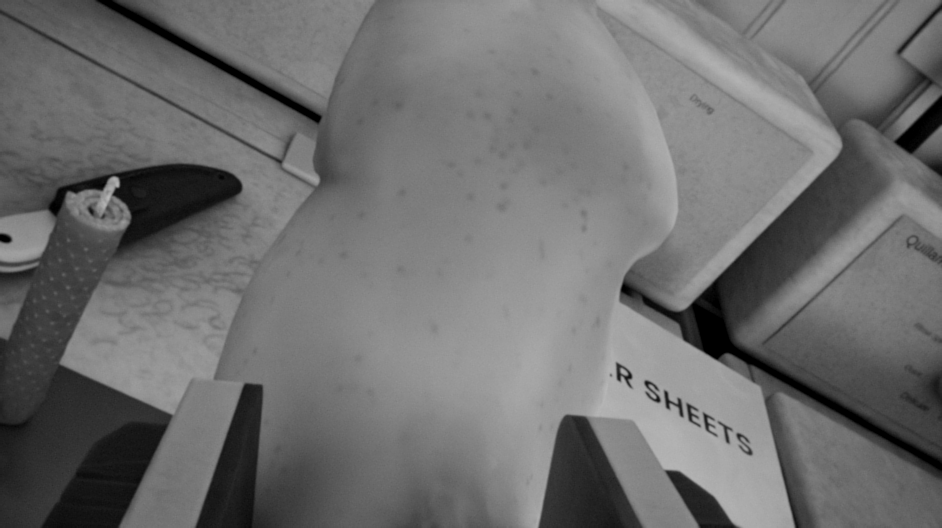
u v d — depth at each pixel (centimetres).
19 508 29.3
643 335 49.3
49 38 48.8
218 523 6.4
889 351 67.5
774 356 68.4
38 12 49.6
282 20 54.0
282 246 11.5
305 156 53.6
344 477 9.4
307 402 10.0
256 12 53.8
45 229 36.5
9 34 46.8
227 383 8.7
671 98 56.2
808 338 67.0
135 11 54.4
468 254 10.5
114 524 6.8
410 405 9.8
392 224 10.5
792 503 56.0
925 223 61.2
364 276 10.4
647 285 64.9
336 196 11.0
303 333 10.4
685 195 60.2
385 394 9.8
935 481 66.6
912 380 69.1
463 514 9.1
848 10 76.3
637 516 7.4
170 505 6.5
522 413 10.4
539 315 10.7
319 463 9.6
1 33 46.4
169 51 54.3
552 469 9.6
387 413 9.7
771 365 69.2
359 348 10.1
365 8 53.5
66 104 45.4
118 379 35.5
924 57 77.6
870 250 62.3
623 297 64.6
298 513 9.3
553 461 9.6
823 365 68.5
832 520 54.0
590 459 8.3
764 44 78.3
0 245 34.5
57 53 47.9
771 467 47.0
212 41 55.2
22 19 48.3
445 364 10.0
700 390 48.6
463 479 9.4
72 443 32.2
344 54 55.2
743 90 56.1
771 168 58.8
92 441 32.7
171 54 54.2
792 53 78.7
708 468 43.5
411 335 10.1
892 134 82.9
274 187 50.5
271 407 10.2
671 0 58.2
